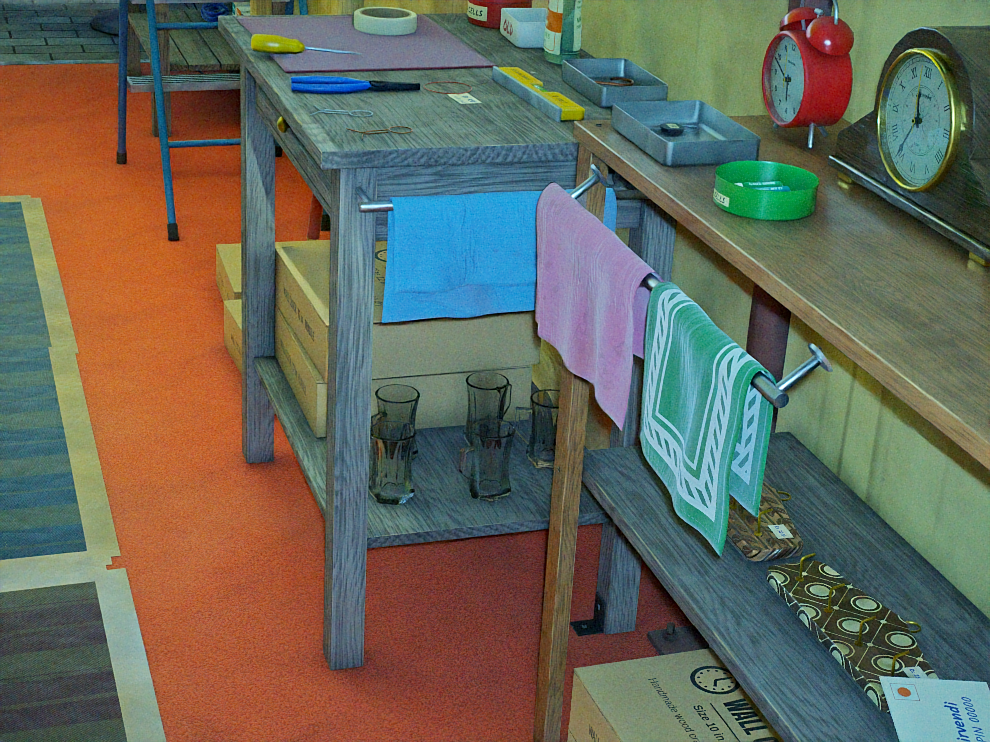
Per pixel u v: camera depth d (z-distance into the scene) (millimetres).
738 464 1505
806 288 1449
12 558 2590
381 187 2114
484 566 2651
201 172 4442
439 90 2323
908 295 1448
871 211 1661
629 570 2454
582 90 2336
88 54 5543
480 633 2472
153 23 3960
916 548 1910
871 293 1447
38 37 5722
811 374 2114
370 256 2130
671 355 1568
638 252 2259
